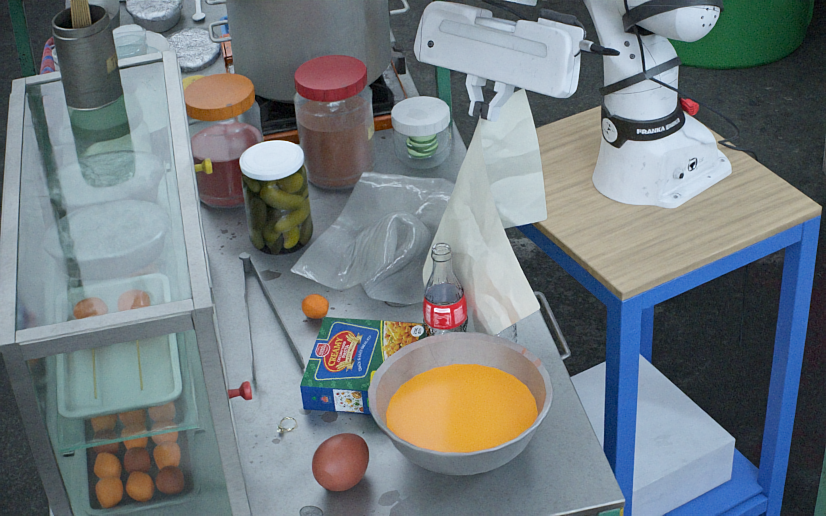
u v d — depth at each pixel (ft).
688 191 7.327
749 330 10.401
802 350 7.839
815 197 11.706
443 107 6.891
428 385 5.469
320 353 5.699
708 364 10.123
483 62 5.332
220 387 4.699
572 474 5.324
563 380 5.730
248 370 5.818
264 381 5.764
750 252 7.132
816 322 10.454
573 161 7.620
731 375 10.026
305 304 6.003
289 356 5.881
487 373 5.515
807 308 7.655
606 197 7.353
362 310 6.103
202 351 4.592
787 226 7.181
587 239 7.074
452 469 5.131
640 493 8.092
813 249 7.407
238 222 6.633
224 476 4.940
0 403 9.953
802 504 9.046
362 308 6.114
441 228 5.680
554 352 5.863
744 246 7.070
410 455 5.159
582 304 10.678
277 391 5.716
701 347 10.268
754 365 10.102
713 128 12.559
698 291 10.768
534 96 13.039
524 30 5.232
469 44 5.353
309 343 5.942
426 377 5.504
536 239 7.300
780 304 7.683
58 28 5.282
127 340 4.472
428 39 5.435
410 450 5.116
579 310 10.624
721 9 6.605
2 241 4.802
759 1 12.922
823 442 9.478
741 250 7.085
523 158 5.671
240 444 5.482
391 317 6.062
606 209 7.270
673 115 7.102
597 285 6.932
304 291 6.215
